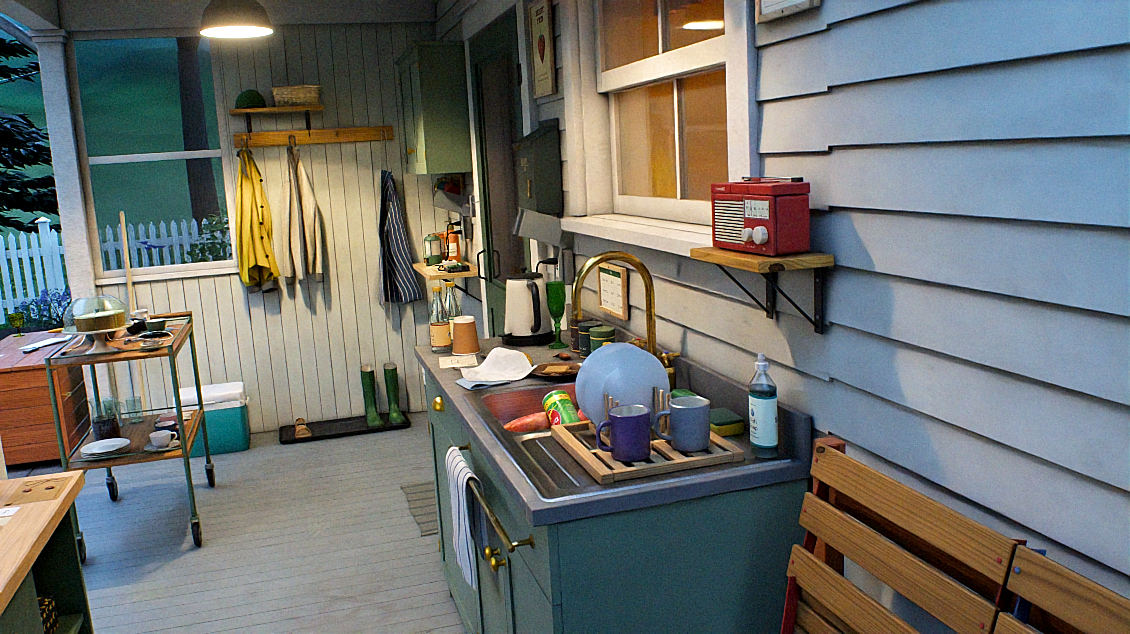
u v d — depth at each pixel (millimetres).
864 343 1482
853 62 1421
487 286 4247
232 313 5003
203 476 4444
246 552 3521
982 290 1198
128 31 4627
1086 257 1033
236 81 4818
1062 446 1092
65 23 4466
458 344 2751
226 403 4753
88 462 3475
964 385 1258
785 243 1522
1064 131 1038
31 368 4552
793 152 1634
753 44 1709
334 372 5226
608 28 2697
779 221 1511
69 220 4623
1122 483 1009
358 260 5167
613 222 2559
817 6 1481
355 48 4975
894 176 1357
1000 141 1148
